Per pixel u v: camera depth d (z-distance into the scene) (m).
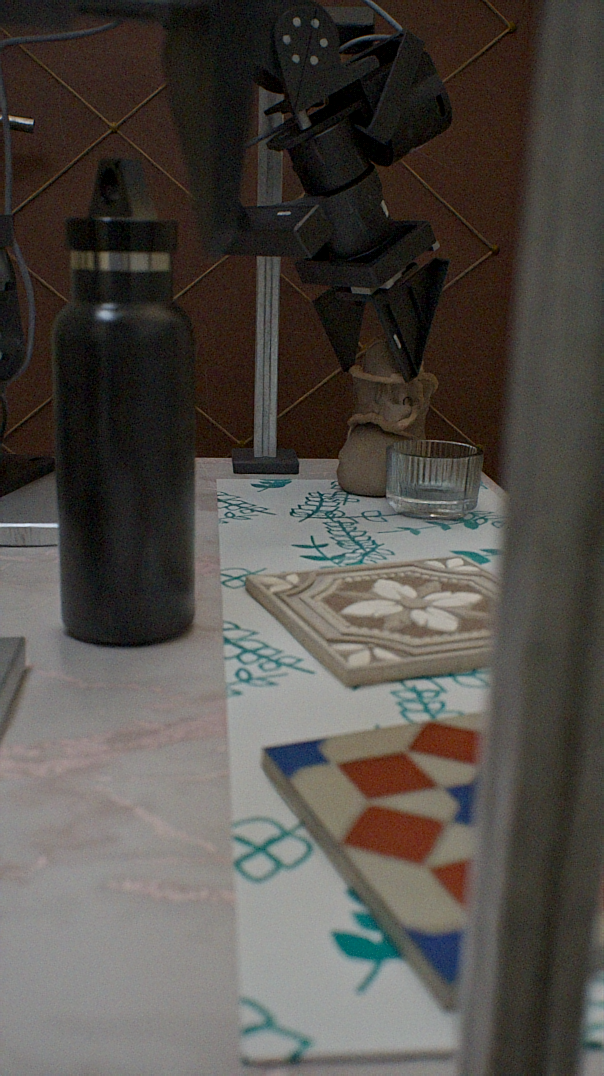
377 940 0.330
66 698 0.497
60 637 0.570
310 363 1.388
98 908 0.346
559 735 0.186
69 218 0.515
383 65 0.829
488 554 0.731
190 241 1.336
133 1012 0.300
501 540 0.188
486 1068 0.200
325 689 0.509
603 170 0.155
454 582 0.643
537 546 0.171
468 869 0.351
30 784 0.420
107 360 0.513
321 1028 0.293
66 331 0.519
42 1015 0.298
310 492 0.889
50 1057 0.283
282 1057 0.283
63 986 0.310
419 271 0.859
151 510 0.539
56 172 1.305
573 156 0.155
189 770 0.435
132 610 0.550
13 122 1.226
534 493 0.170
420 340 0.876
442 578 0.646
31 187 1.308
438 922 0.324
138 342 0.513
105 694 0.503
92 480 0.532
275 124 0.897
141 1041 0.290
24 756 0.442
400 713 0.486
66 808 0.404
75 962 0.320
